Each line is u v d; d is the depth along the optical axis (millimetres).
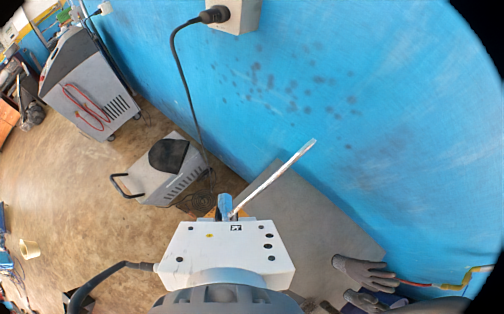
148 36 447
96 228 1099
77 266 929
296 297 372
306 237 442
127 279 976
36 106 1229
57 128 1404
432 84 93
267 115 443
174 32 165
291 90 309
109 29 576
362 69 168
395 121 186
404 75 122
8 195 976
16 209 954
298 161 524
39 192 1117
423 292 352
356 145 295
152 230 1148
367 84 181
